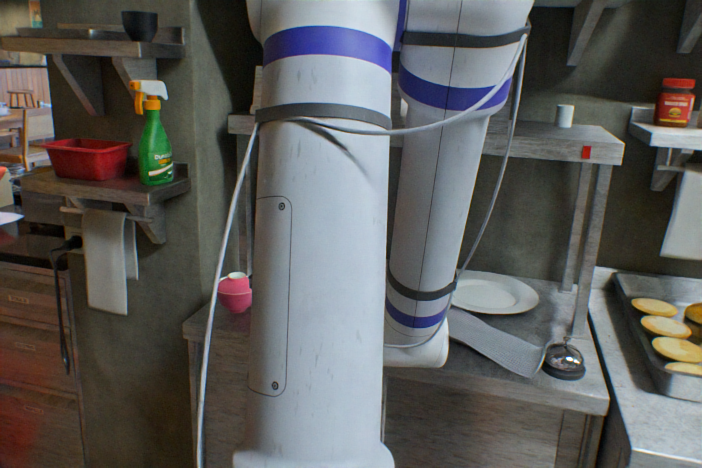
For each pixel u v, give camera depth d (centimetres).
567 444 116.2
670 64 138.4
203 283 141.1
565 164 151.0
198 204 134.5
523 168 154.2
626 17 138.3
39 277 155.1
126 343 151.6
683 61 137.5
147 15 113.4
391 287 84.0
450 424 120.3
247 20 148.1
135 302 147.1
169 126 130.9
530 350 118.8
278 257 50.0
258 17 53.7
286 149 50.5
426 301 81.7
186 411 152.2
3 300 161.0
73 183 122.1
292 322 48.9
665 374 103.8
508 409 115.8
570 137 118.2
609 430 106.6
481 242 162.7
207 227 139.8
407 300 82.3
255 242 53.3
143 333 149.1
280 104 51.3
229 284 129.3
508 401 115.3
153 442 158.4
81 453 168.9
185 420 153.1
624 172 147.6
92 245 130.7
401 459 126.0
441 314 85.8
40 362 163.5
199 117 130.4
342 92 50.4
